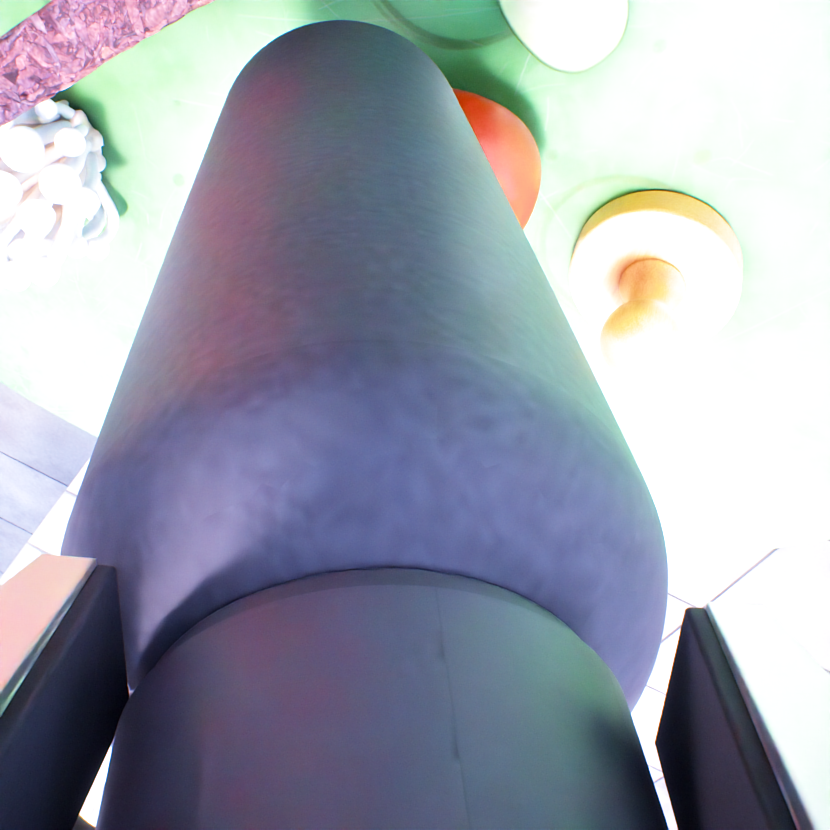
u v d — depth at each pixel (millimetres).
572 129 329
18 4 365
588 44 302
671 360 310
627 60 306
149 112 382
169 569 86
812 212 321
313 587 80
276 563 83
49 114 366
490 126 298
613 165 334
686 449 416
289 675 70
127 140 396
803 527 425
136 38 256
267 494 84
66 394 539
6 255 389
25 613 75
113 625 84
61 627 75
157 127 386
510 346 99
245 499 84
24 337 515
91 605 78
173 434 90
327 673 70
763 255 338
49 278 367
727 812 67
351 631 73
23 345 520
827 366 362
